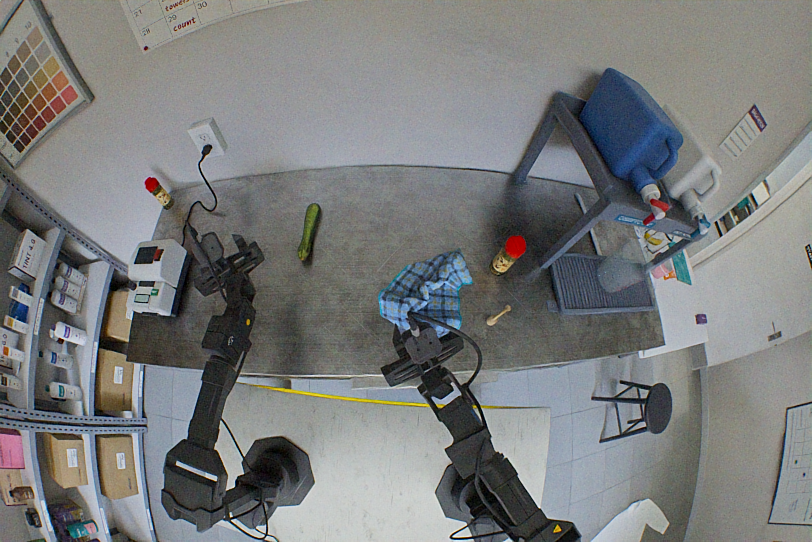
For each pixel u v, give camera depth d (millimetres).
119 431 1073
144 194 790
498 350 644
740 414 838
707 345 1295
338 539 619
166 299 603
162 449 1304
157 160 659
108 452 969
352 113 631
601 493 1235
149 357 618
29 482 337
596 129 452
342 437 717
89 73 265
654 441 1313
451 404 409
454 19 371
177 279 646
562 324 665
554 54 402
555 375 1498
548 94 519
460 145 737
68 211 712
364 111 627
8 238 499
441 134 701
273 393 749
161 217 760
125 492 983
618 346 645
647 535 1038
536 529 287
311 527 629
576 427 1394
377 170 804
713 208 709
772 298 563
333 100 587
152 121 515
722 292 1119
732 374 1036
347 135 704
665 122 276
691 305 864
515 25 357
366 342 647
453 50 449
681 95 327
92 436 850
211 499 284
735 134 286
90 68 254
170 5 227
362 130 689
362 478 682
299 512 643
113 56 268
